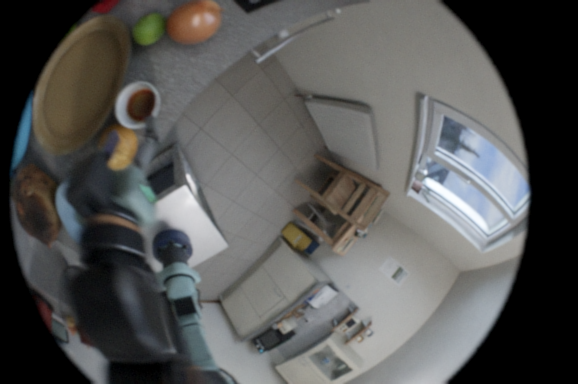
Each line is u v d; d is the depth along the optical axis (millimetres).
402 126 720
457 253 827
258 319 1716
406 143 797
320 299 1700
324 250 2279
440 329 475
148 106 170
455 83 202
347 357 1055
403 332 1000
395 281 1465
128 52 96
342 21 386
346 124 1058
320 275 1832
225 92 978
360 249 1973
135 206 65
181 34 111
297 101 1315
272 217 1943
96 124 130
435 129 544
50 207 76
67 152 99
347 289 1799
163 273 395
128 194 60
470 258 601
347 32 437
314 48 686
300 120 1444
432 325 667
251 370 1302
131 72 132
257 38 203
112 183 59
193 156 1104
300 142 1585
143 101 162
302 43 697
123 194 59
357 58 560
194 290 403
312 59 792
